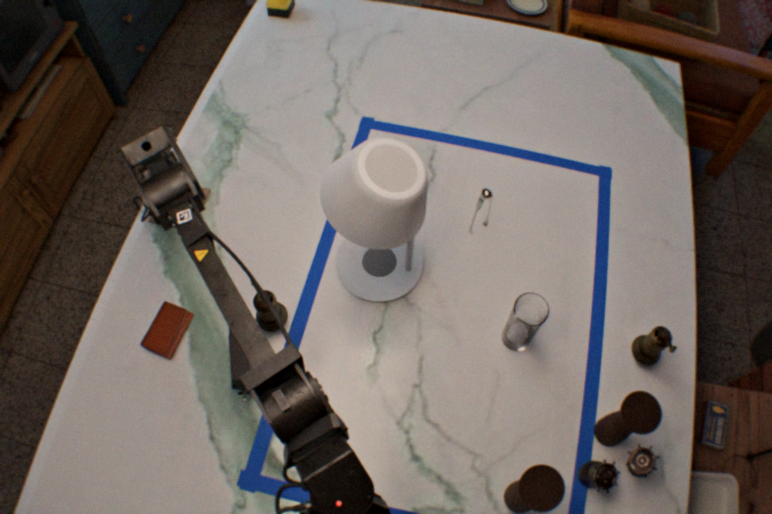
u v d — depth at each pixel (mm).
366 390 1125
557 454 1064
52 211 2051
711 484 1210
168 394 1118
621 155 1393
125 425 1086
